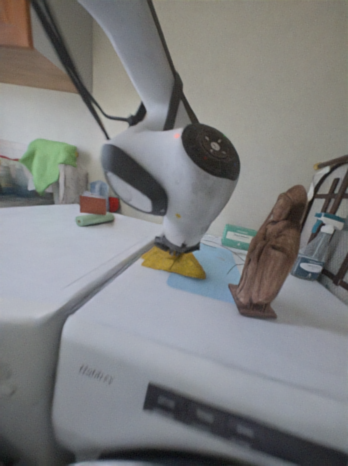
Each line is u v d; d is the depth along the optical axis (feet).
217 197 0.482
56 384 0.731
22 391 0.749
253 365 0.705
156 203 0.563
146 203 0.584
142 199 0.571
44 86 2.824
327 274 1.880
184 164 0.415
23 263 1.021
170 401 0.616
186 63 2.444
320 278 2.013
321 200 2.266
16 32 1.814
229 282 1.350
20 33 1.810
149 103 0.673
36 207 2.281
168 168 0.465
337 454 0.554
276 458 0.587
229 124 2.588
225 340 0.801
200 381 0.616
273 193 2.783
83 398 0.702
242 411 0.593
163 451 0.743
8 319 0.670
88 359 0.678
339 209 1.918
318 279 2.050
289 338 0.898
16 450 1.012
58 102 2.959
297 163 2.584
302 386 0.664
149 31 0.484
